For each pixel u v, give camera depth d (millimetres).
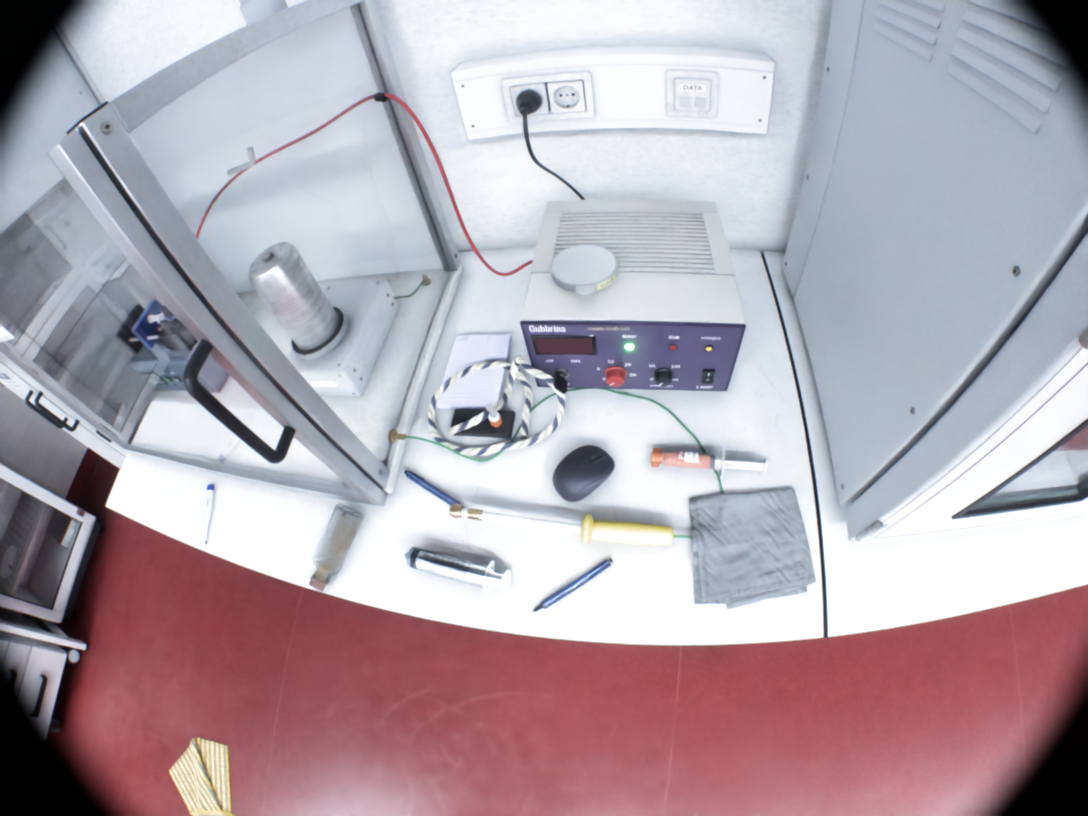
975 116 212
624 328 587
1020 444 251
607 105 603
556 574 569
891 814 654
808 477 588
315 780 925
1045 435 234
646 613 523
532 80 572
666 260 638
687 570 546
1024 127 165
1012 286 212
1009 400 223
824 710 903
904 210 356
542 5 524
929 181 300
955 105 232
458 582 576
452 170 810
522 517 591
